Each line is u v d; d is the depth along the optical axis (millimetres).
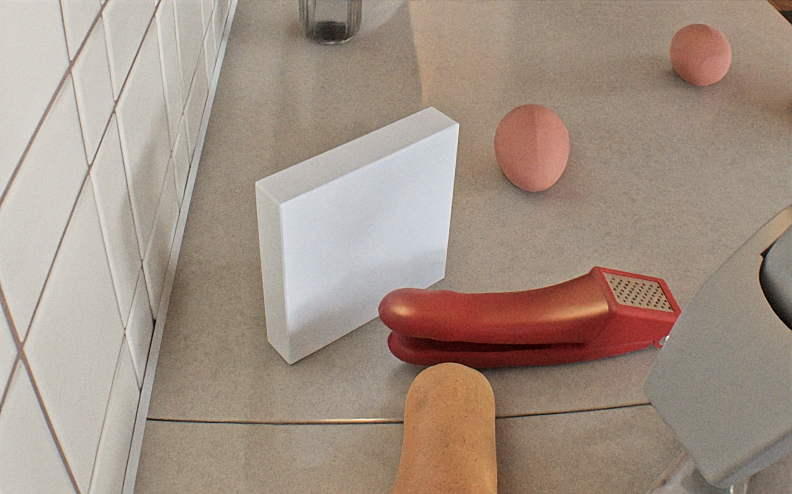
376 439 424
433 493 336
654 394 335
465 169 656
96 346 357
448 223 520
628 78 795
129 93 442
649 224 598
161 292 508
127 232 430
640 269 553
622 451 416
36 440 267
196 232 572
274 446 415
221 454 407
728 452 294
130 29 445
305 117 713
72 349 321
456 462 358
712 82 762
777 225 332
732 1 972
